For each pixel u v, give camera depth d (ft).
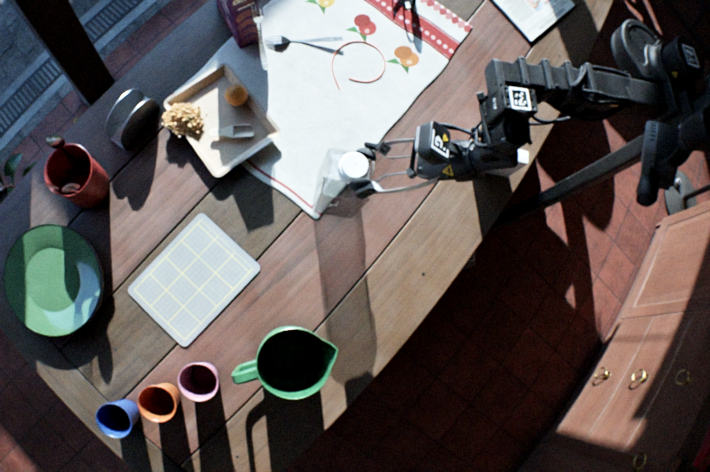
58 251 3.144
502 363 5.353
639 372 4.014
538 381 5.259
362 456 4.977
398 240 3.336
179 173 3.439
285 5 3.903
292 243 3.312
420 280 3.251
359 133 3.569
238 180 3.435
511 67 1.941
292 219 3.363
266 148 3.512
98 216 3.319
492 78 1.955
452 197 3.444
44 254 3.130
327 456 4.975
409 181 3.474
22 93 6.295
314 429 2.907
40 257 3.122
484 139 2.072
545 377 5.273
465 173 2.233
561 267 5.756
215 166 3.441
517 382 5.265
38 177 3.387
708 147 1.437
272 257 3.278
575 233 5.910
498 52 3.861
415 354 5.401
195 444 2.843
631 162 2.438
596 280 5.695
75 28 4.654
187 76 3.676
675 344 3.681
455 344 5.440
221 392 2.975
